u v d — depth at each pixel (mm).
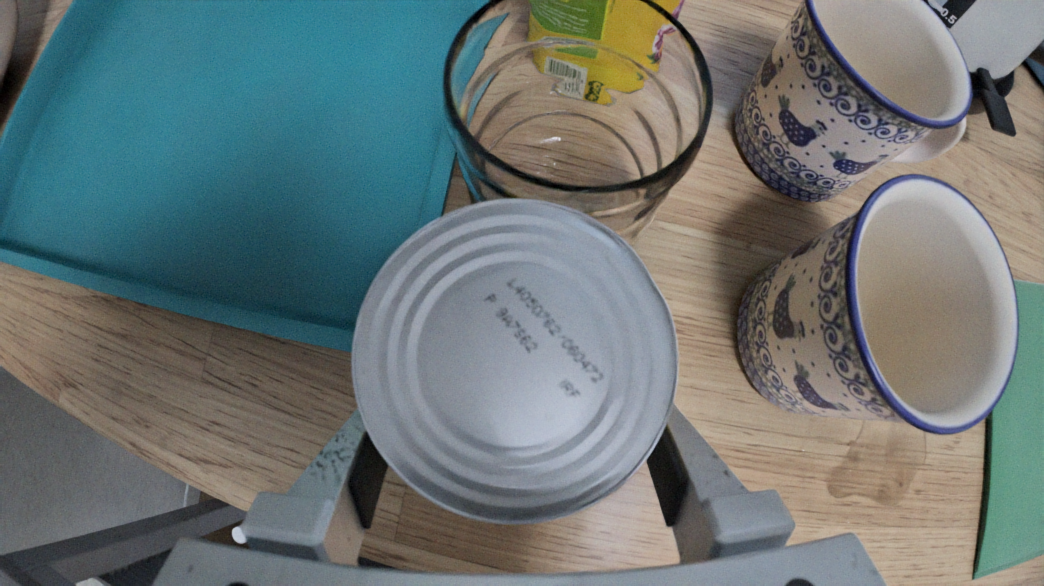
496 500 98
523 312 107
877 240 166
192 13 252
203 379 201
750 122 208
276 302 205
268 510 78
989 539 173
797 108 171
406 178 221
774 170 209
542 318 107
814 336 139
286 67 237
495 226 113
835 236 139
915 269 160
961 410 111
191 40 245
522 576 67
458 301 108
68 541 285
